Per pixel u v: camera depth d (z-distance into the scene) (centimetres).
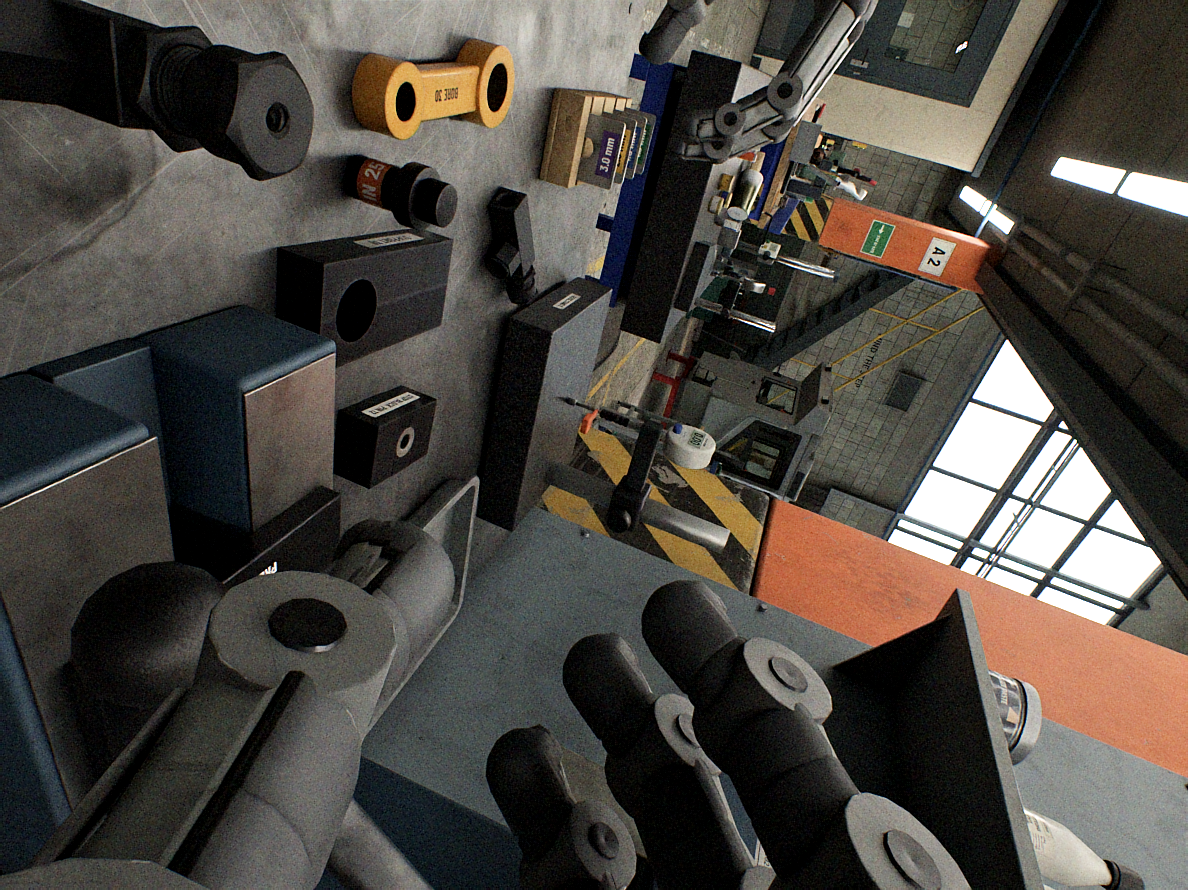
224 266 32.3
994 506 1087.8
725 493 140.3
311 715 5.8
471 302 59.8
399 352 51.0
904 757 81.8
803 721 9.0
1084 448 337.7
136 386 28.7
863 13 31.2
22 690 23.3
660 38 33.0
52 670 23.9
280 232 34.9
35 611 22.3
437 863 34.6
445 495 66.5
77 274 25.8
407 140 42.3
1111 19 557.0
